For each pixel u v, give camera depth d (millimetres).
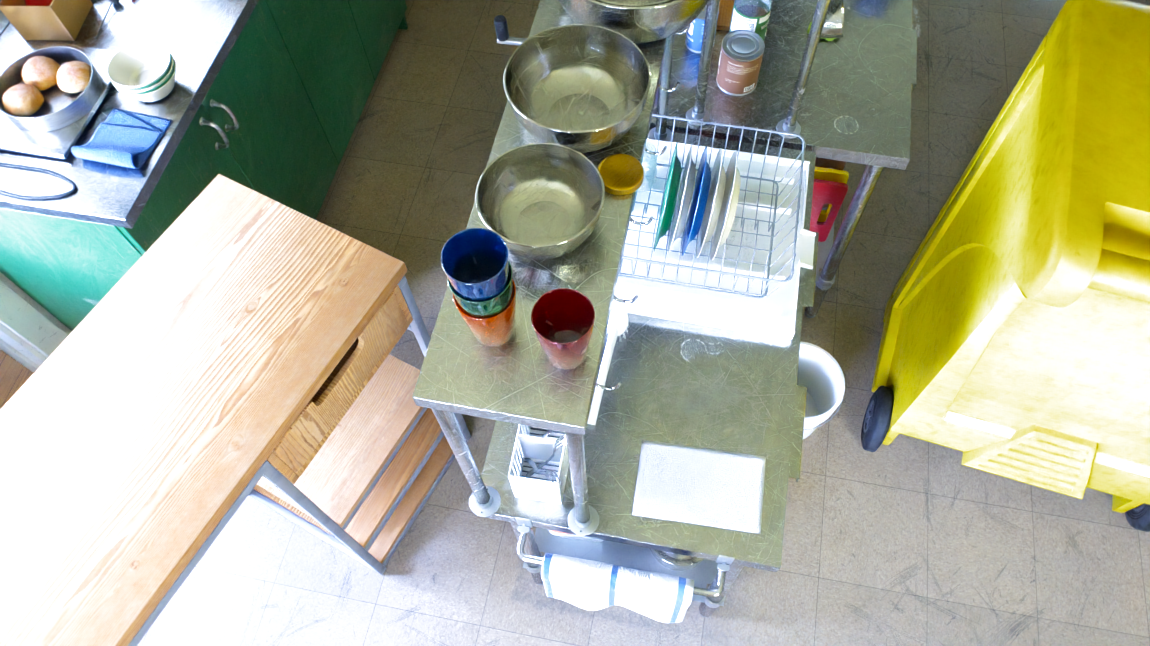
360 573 2366
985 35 3357
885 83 2059
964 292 1944
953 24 3389
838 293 2787
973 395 2060
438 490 2480
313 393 1591
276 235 1736
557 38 1295
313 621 2304
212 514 1454
